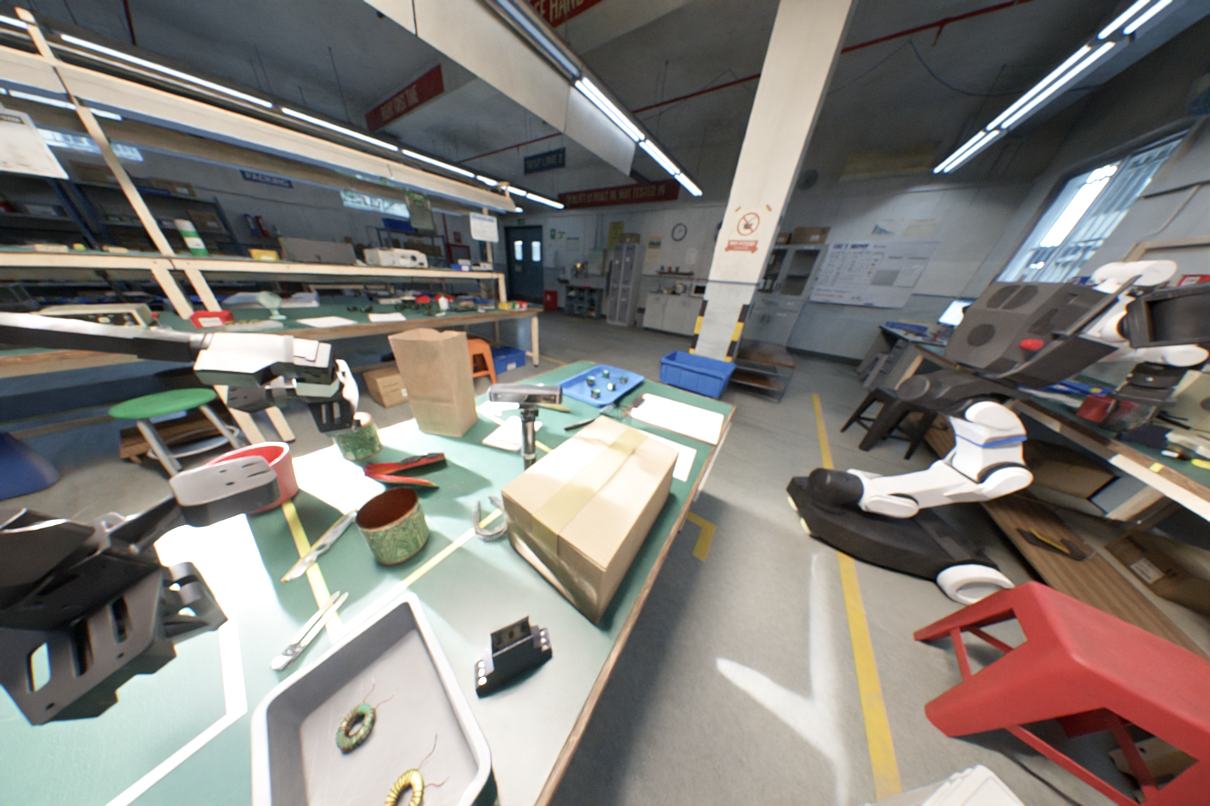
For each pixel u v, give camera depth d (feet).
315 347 1.280
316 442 5.914
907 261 12.619
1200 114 5.278
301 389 1.331
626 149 9.929
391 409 7.373
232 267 5.633
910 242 12.386
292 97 14.044
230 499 0.676
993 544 4.667
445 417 2.328
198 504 0.634
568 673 1.057
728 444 6.899
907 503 3.960
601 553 1.046
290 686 0.853
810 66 5.024
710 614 3.388
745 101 11.610
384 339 13.429
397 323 6.510
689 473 2.169
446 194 7.975
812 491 4.512
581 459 1.543
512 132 15.816
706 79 10.498
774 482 5.703
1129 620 3.301
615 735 2.467
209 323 4.986
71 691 0.497
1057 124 9.608
